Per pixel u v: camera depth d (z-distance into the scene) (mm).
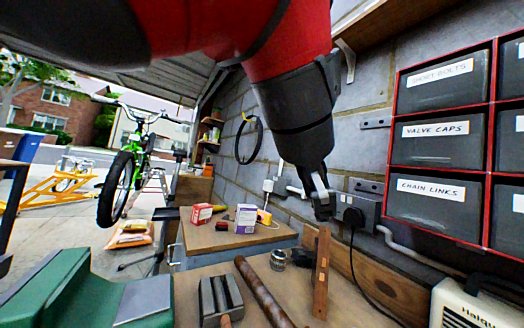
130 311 178
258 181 950
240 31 97
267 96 136
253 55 110
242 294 316
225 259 444
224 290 319
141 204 2838
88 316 161
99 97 819
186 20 67
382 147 426
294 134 151
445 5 359
